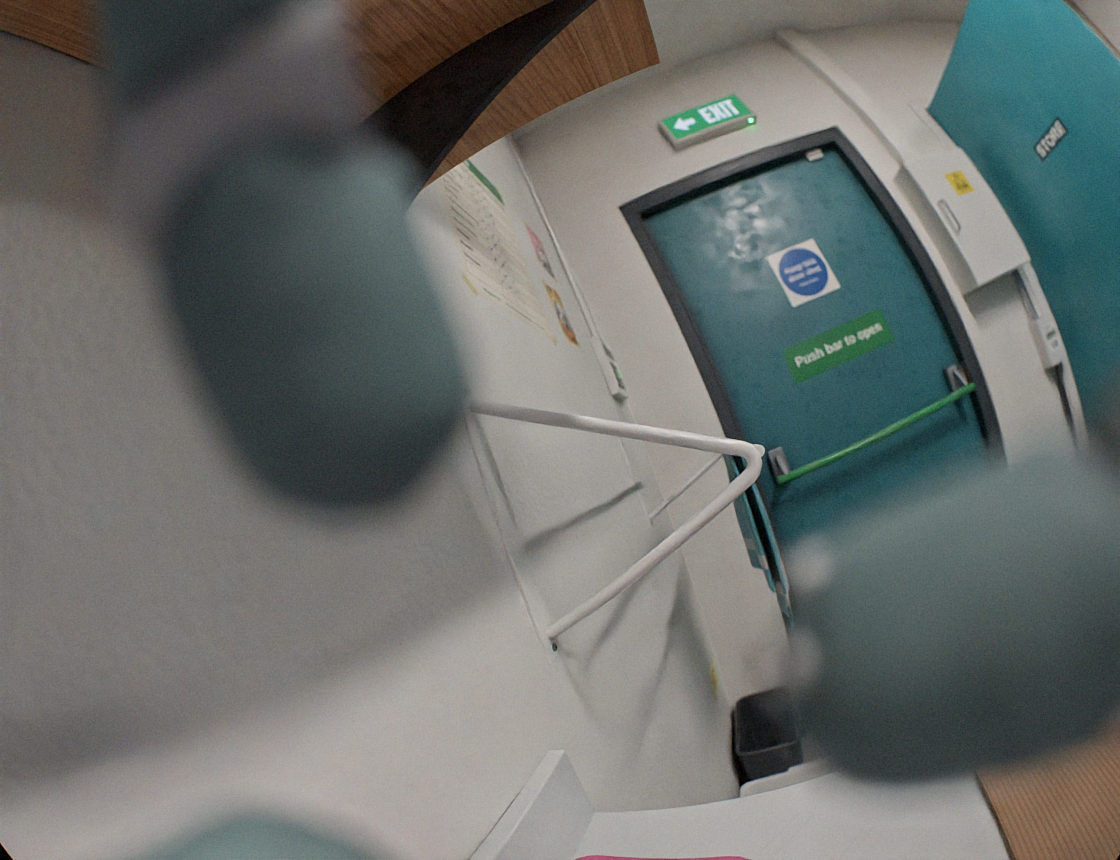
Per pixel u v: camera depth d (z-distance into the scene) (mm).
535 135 1480
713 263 1261
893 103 922
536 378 575
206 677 90
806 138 1089
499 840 147
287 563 151
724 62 1190
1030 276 718
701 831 171
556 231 1411
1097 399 514
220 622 108
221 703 89
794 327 1158
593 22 196
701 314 1270
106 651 56
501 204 798
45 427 57
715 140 1208
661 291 1264
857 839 100
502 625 282
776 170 1179
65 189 57
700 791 504
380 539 214
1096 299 420
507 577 316
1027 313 745
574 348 880
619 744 349
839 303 1101
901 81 888
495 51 182
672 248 1314
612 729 352
